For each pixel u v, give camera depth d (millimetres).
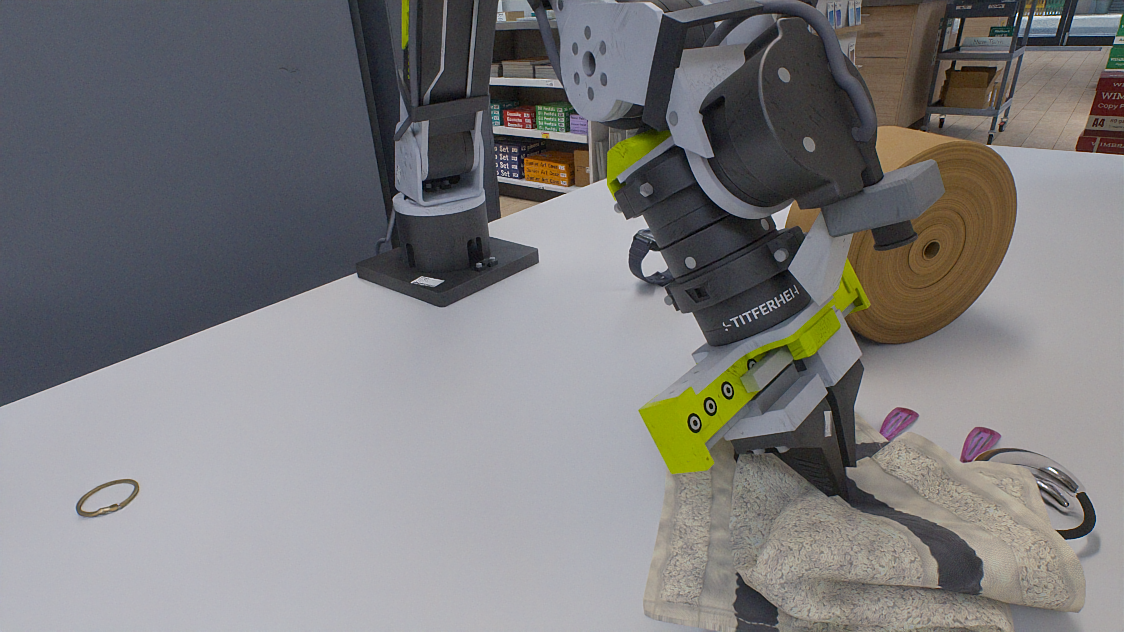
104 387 498
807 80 245
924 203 243
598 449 398
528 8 3355
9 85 534
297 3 700
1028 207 777
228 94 668
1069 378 442
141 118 613
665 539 323
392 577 316
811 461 315
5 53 527
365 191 825
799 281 290
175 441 429
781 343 290
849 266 376
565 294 614
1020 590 259
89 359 629
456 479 380
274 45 692
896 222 246
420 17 482
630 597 298
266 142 711
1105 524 323
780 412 288
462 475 383
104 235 613
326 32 733
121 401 478
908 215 241
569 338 532
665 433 269
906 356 479
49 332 598
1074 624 274
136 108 608
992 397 427
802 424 295
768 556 270
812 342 293
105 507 368
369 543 337
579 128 3107
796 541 269
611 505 353
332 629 291
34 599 315
